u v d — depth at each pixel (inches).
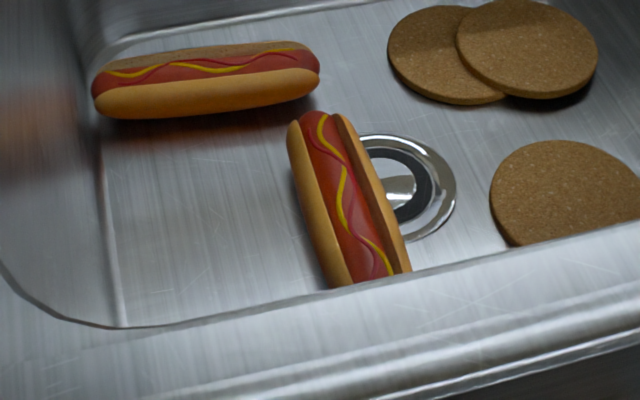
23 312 8.89
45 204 13.40
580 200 19.89
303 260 19.09
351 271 17.56
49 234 13.16
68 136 17.55
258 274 18.84
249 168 20.83
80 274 15.13
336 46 23.75
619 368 9.13
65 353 8.57
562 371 8.72
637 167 20.95
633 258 9.39
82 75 22.34
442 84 22.40
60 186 15.20
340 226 18.21
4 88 12.18
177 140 21.42
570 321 8.79
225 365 8.52
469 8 24.50
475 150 21.27
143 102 20.96
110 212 19.91
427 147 21.24
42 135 14.52
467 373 8.43
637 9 23.92
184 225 19.69
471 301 9.03
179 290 18.55
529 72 22.35
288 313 8.93
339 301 9.03
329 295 9.08
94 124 21.69
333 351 8.64
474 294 9.09
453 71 22.74
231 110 21.64
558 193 20.03
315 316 8.90
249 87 21.19
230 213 19.93
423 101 22.37
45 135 14.82
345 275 17.32
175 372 8.46
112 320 17.64
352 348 8.66
